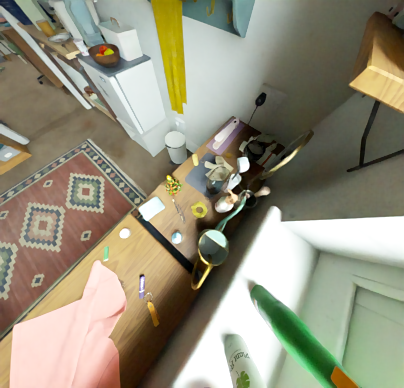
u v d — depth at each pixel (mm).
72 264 978
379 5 254
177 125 1214
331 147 308
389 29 170
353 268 201
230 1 404
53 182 1245
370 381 126
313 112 495
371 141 207
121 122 1196
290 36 386
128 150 1472
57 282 922
